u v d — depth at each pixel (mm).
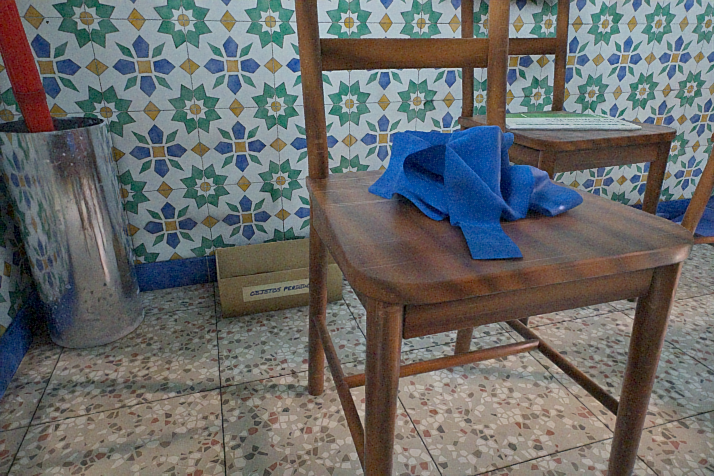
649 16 1462
